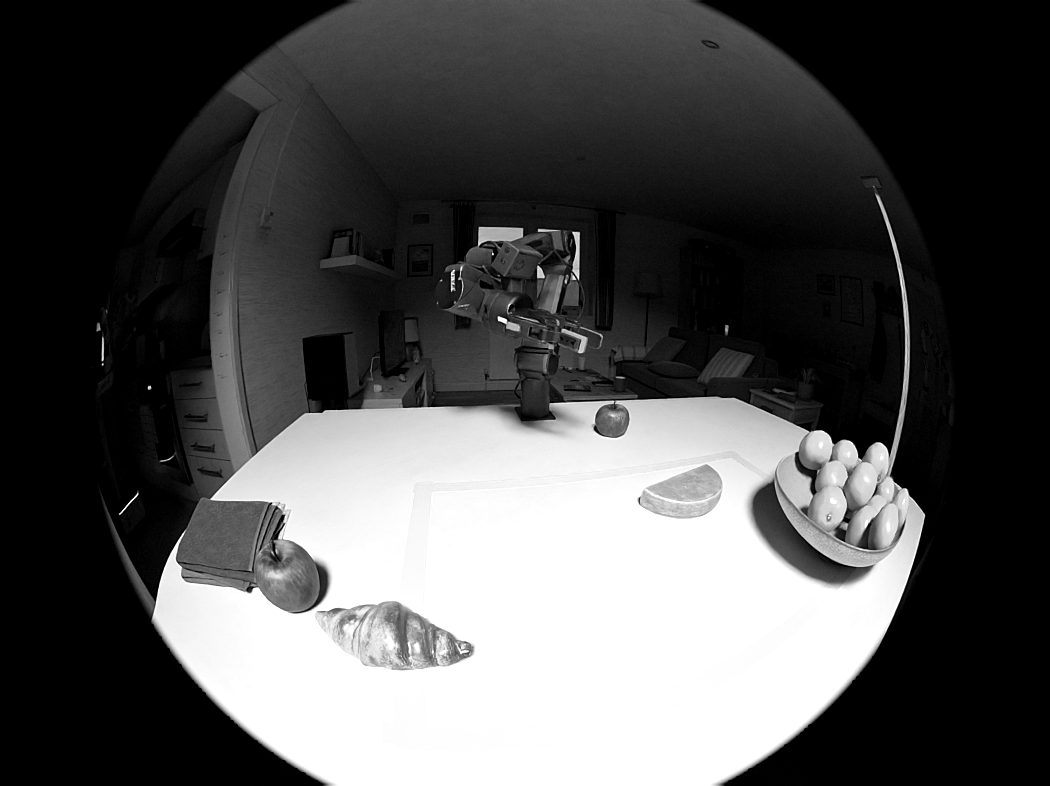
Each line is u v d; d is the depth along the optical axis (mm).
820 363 2679
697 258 3738
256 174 727
